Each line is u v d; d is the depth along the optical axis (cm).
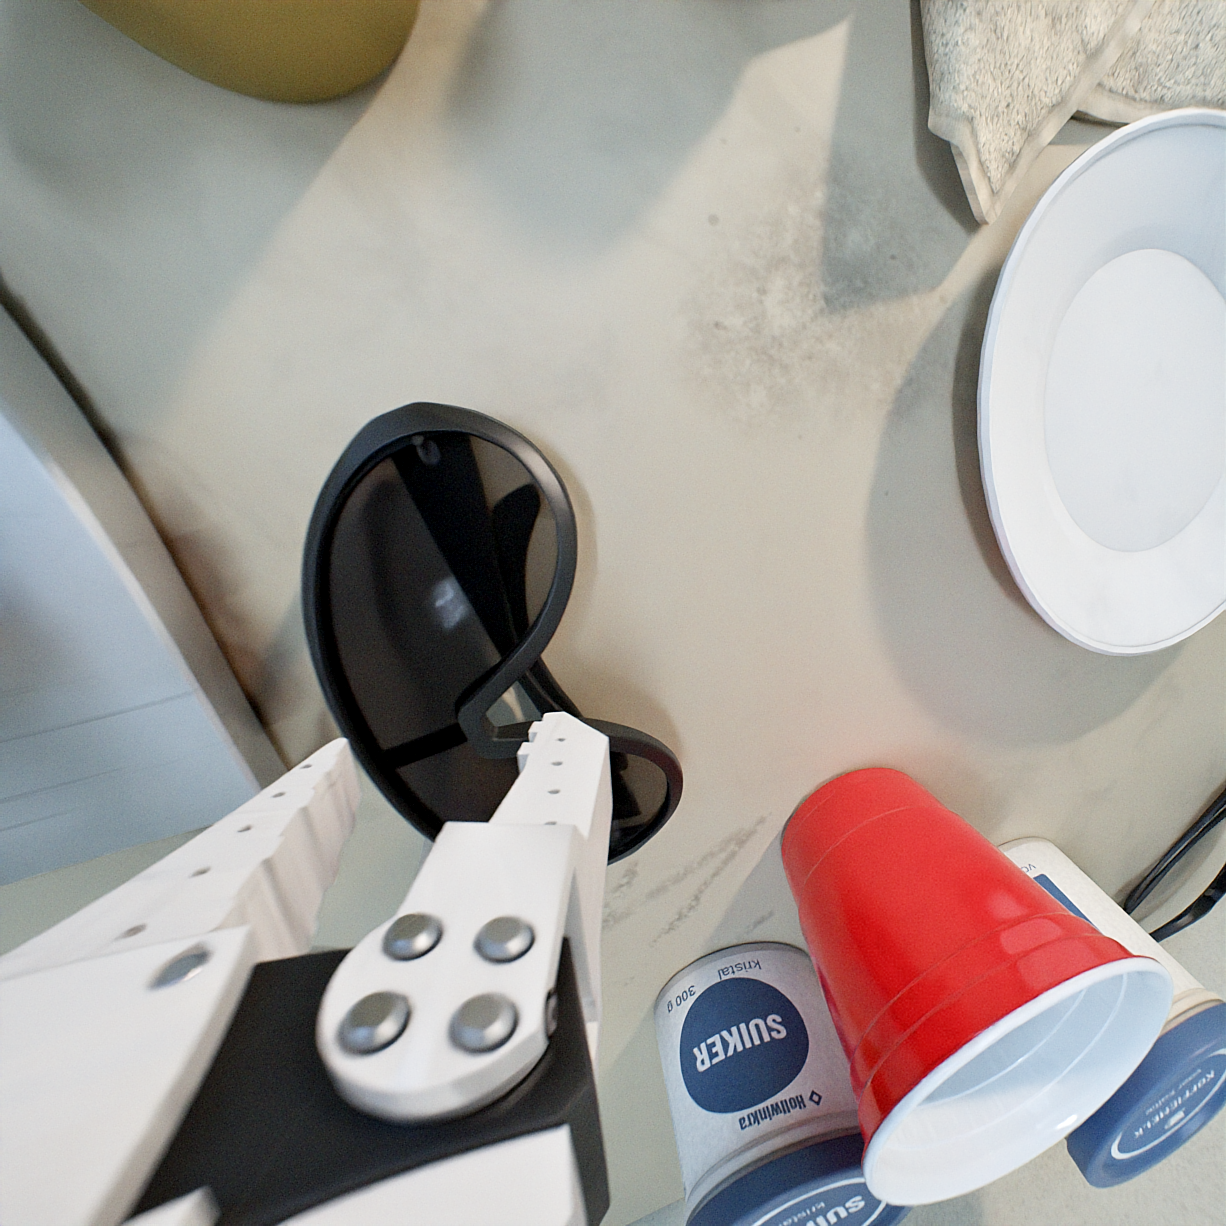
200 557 13.5
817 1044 20.1
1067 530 21.2
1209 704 29.8
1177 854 33.4
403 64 11.5
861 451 18.6
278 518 14.0
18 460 10.5
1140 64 16.1
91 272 11.2
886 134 15.3
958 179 16.4
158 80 10.6
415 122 12.0
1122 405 20.5
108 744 12.7
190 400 12.4
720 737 20.5
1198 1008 18.1
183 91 10.7
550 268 14.2
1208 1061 17.8
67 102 10.4
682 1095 19.4
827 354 17.2
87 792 12.9
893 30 14.3
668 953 23.4
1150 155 16.1
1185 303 19.9
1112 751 28.0
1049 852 26.8
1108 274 18.5
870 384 17.9
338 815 10.0
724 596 18.8
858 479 18.9
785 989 22.3
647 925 22.5
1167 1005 14.0
